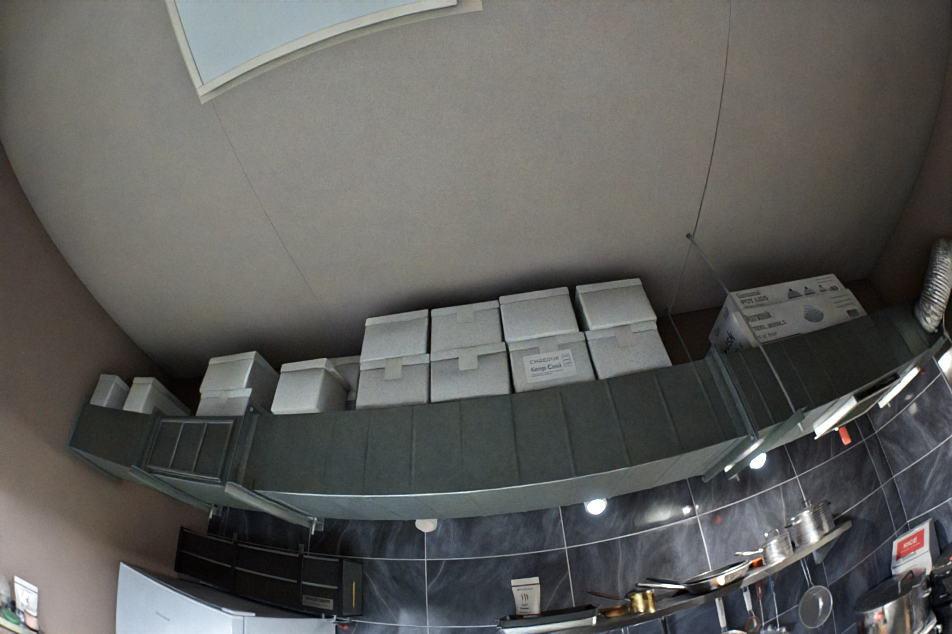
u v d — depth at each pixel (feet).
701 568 3.570
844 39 1.607
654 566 3.766
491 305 3.353
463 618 3.661
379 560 4.299
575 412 2.481
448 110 2.422
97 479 2.624
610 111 2.475
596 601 3.602
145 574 2.198
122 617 1.585
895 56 1.463
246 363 3.343
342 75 2.116
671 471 2.439
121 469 2.512
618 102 2.417
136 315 3.577
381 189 2.858
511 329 3.084
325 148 2.518
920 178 2.478
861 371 2.116
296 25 1.660
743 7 1.697
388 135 2.517
